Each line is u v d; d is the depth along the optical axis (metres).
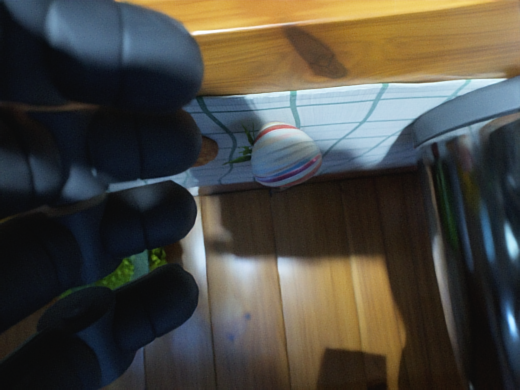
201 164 0.284
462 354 0.228
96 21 0.054
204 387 0.611
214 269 0.626
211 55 0.134
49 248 0.086
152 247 0.107
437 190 0.229
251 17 0.120
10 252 0.080
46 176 0.072
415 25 0.130
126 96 0.060
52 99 0.056
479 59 0.168
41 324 0.098
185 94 0.065
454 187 0.215
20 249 0.082
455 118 0.211
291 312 0.621
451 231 0.221
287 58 0.143
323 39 0.132
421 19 0.126
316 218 0.634
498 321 0.199
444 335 0.619
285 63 0.147
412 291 0.624
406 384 0.612
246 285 0.624
